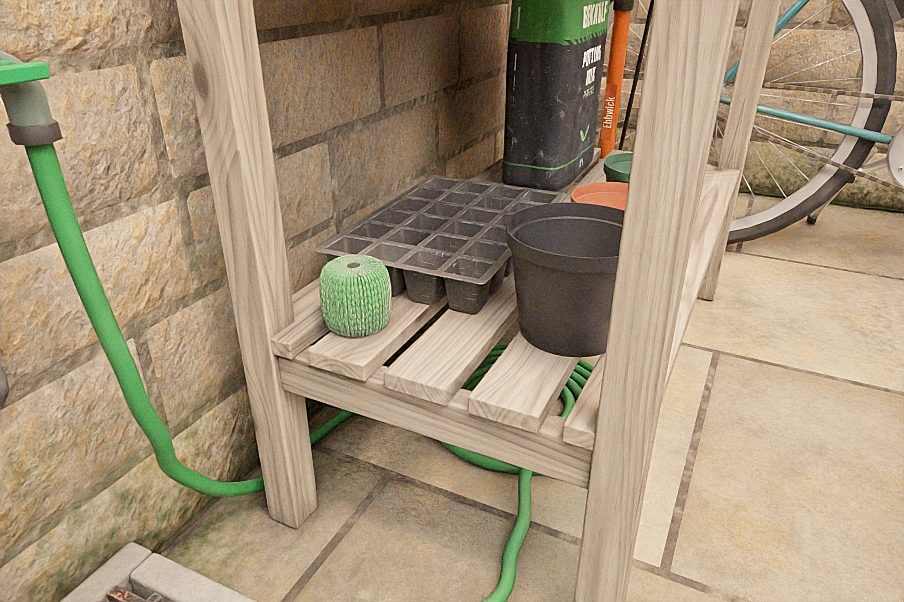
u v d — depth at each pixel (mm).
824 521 842
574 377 1093
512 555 767
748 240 1557
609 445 552
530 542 806
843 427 1007
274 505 819
